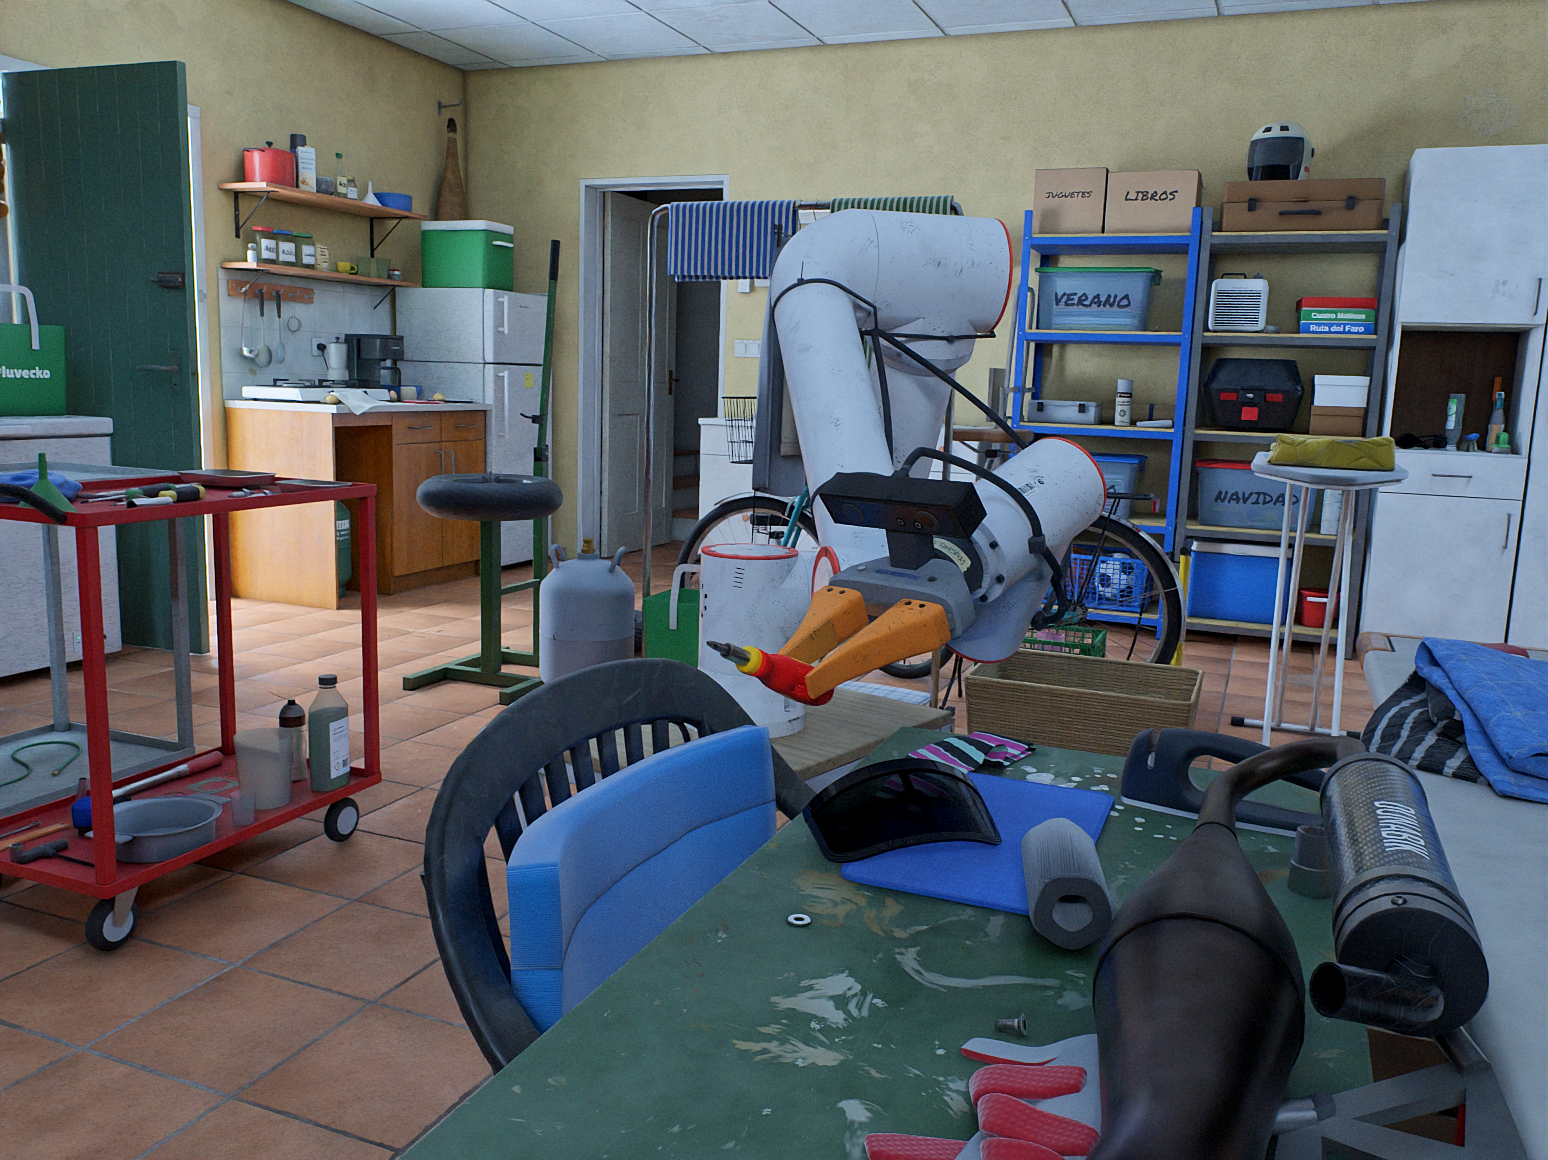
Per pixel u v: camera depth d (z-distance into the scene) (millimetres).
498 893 2525
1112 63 5505
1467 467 4771
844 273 1181
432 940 2309
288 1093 1811
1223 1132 486
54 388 4151
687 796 1046
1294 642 5351
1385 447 3039
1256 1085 525
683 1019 700
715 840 1072
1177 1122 486
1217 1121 489
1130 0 5132
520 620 5264
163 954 2220
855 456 1044
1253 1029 553
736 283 6329
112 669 4215
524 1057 656
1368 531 5207
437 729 3647
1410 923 560
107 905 2202
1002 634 1014
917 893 880
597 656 3829
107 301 4354
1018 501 895
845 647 799
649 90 6366
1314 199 4868
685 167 6348
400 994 2107
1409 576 4900
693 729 1462
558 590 3808
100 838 2142
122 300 4330
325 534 5317
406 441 5695
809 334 1128
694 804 1053
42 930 2297
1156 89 5451
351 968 2192
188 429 4307
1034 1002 733
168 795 2668
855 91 5960
